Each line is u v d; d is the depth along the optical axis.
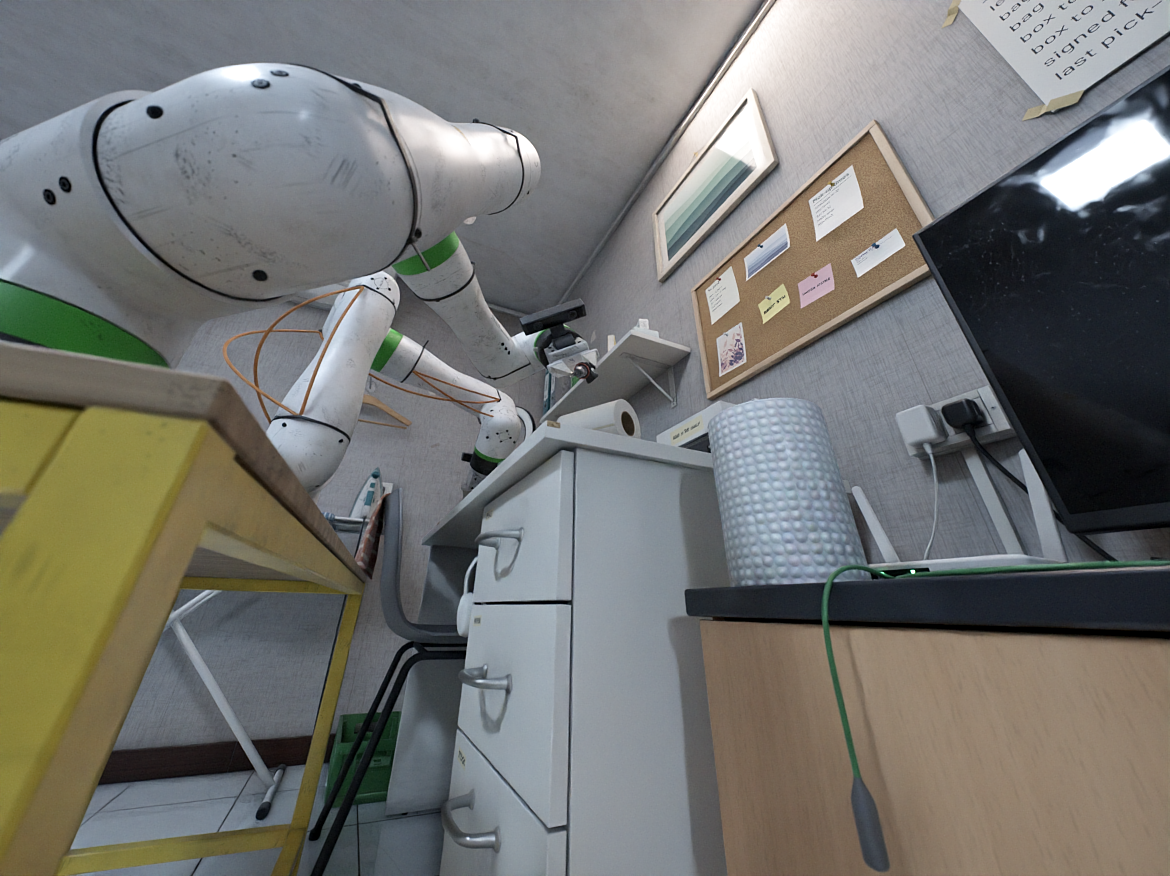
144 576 0.106
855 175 0.860
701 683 0.465
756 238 1.092
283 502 0.218
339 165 0.215
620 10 1.322
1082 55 0.580
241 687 1.440
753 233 1.098
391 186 0.243
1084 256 0.410
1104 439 0.373
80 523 0.102
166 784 1.240
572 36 1.385
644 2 1.304
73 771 0.094
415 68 1.476
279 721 1.443
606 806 0.379
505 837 0.425
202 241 0.231
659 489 0.555
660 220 1.601
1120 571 0.192
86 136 0.216
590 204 1.955
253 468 0.165
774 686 0.337
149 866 0.856
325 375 0.748
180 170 0.209
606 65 1.456
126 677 0.107
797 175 1.025
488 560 0.710
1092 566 0.206
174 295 0.262
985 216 0.493
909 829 0.243
